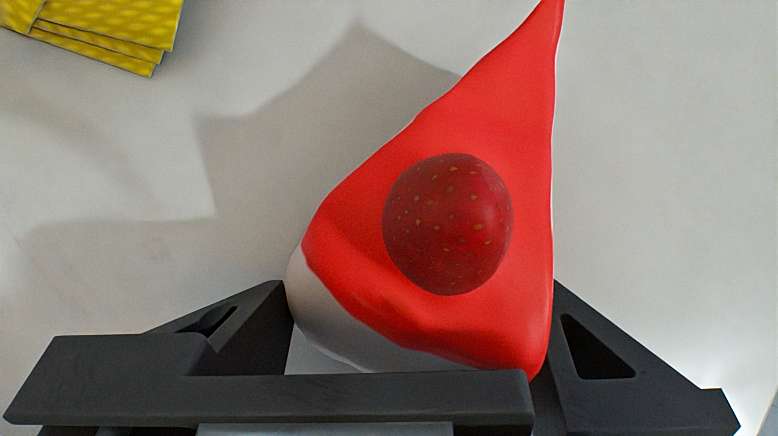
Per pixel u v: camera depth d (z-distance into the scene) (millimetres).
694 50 158
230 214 164
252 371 104
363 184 94
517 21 162
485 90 98
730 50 157
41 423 76
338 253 97
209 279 163
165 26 152
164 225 165
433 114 95
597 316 106
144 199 166
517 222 92
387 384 71
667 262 154
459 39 163
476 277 74
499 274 91
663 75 158
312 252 102
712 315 152
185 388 74
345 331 115
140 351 81
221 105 166
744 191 154
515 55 98
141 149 167
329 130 163
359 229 94
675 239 154
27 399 76
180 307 162
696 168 156
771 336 151
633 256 155
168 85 168
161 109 167
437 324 95
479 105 99
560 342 101
